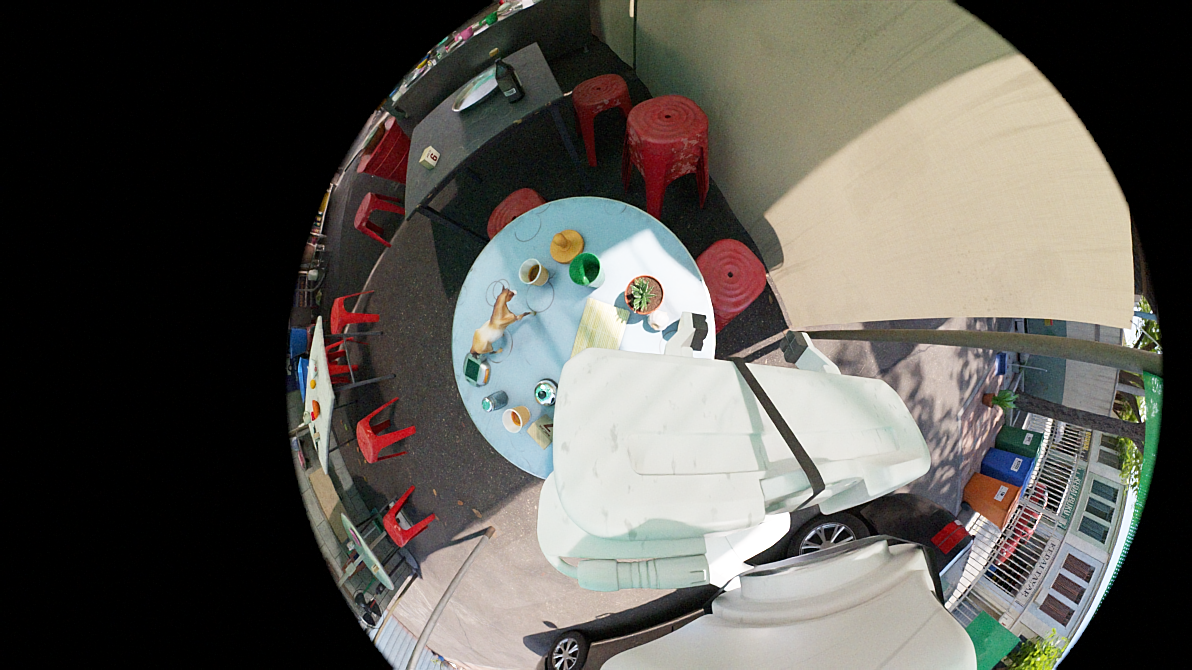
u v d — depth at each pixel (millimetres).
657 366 101
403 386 886
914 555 56
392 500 789
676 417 90
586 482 65
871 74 250
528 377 547
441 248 862
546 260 515
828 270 908
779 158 737
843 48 226
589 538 65
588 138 844
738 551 404
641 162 741
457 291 965
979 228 313
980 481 2378
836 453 107
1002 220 249
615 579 59
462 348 480
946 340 556
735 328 1409
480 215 919
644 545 70
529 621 1343
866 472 100
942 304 539
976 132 171
